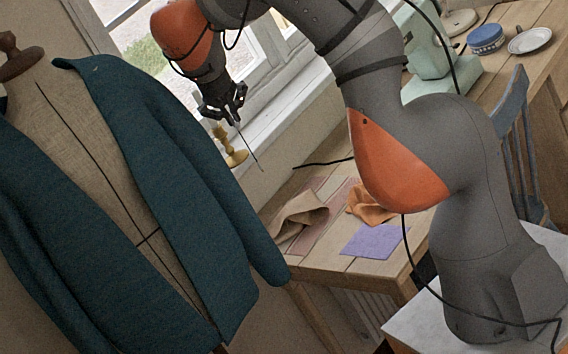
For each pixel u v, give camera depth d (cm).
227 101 188.5
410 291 187.7
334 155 238.6
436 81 234.1
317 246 202.2
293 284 215.9
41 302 164.4
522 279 140.5
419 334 159.4
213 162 177.3
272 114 241.4
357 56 137.5
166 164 165.0
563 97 236.4
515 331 145.6
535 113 242.7
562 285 146.2
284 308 237.3
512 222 145.9
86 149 154.6
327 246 200.2
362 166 138.8
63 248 156.0
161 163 164.1
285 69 255.8
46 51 189.1
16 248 160.3
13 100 155.4
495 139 141.9
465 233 143.8
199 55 171.3
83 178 153.9
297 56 259.7
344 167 229.9
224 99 187.8
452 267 146.1
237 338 224.5
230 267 175.5
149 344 167.4
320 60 260.3
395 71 138.4
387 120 136.1
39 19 188.2
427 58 230.5
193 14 166.7
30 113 154.6
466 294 147.3
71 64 161.6
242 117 242.9
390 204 138.0
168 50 170.1
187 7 166.6
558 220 264.1
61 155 153.4
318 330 223.0
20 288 180.9
